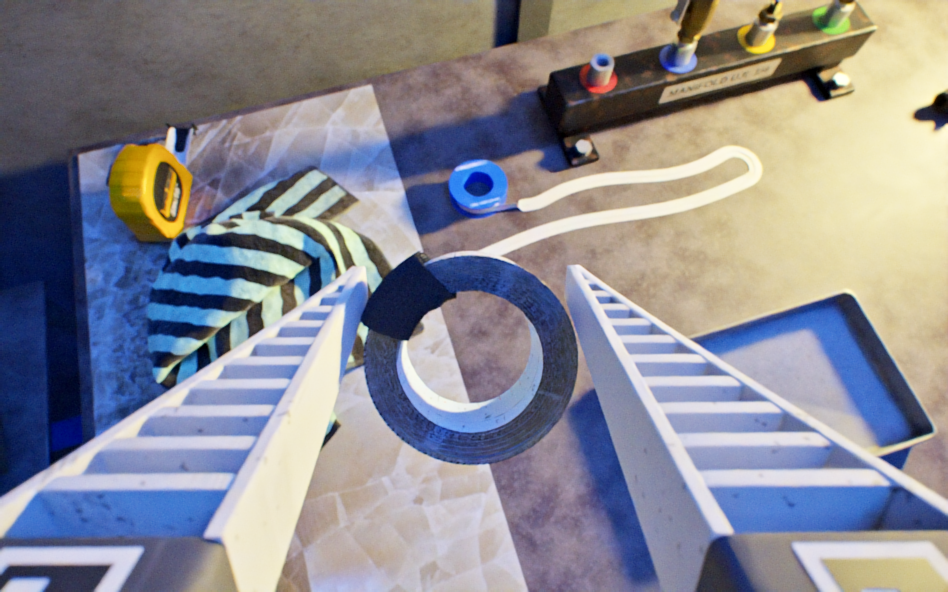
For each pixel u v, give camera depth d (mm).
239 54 539
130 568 69
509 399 180
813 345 465
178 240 485
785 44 517
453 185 509
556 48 590
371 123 553
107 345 470
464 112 559
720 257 499
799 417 98
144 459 92
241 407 102
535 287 157
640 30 599
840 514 85
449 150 543
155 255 501
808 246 503
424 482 428
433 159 539
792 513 85
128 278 492
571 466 434
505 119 556
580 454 437
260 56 548
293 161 537
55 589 66
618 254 501
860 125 552
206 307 426
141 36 494
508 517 420
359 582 403
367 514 420
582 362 464
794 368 457
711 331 450
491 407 182
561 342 159
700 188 526
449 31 588
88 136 573
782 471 85
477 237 508
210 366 116
